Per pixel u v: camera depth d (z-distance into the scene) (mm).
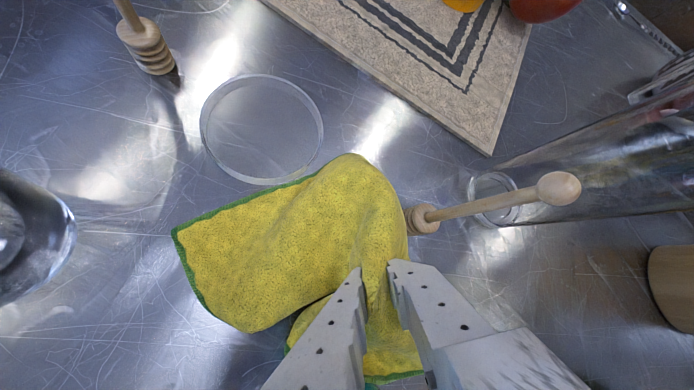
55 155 133
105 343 120
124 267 130
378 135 198
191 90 163
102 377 117
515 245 211
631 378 211
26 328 114
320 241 133
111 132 144
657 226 278
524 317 195
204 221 144
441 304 73
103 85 149
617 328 221
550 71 293
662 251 253
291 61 192
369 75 209
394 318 100
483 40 263
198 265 138
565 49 316
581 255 231
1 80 135
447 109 222
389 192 122
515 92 264
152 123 151
